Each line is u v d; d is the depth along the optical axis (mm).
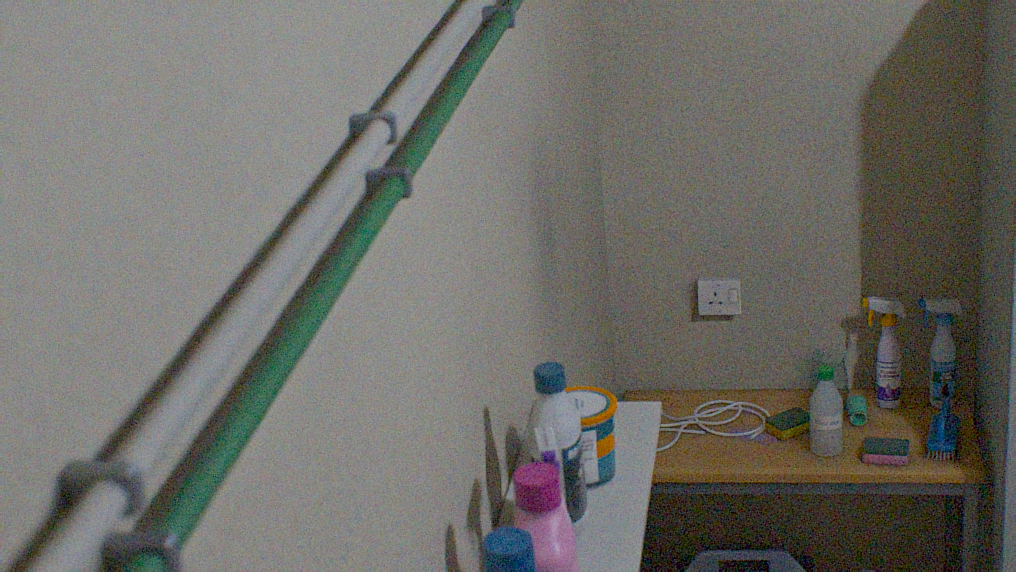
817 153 3503
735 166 3547
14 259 890
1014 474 3147
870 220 3549
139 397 1056
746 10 3395
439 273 1951
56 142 944
